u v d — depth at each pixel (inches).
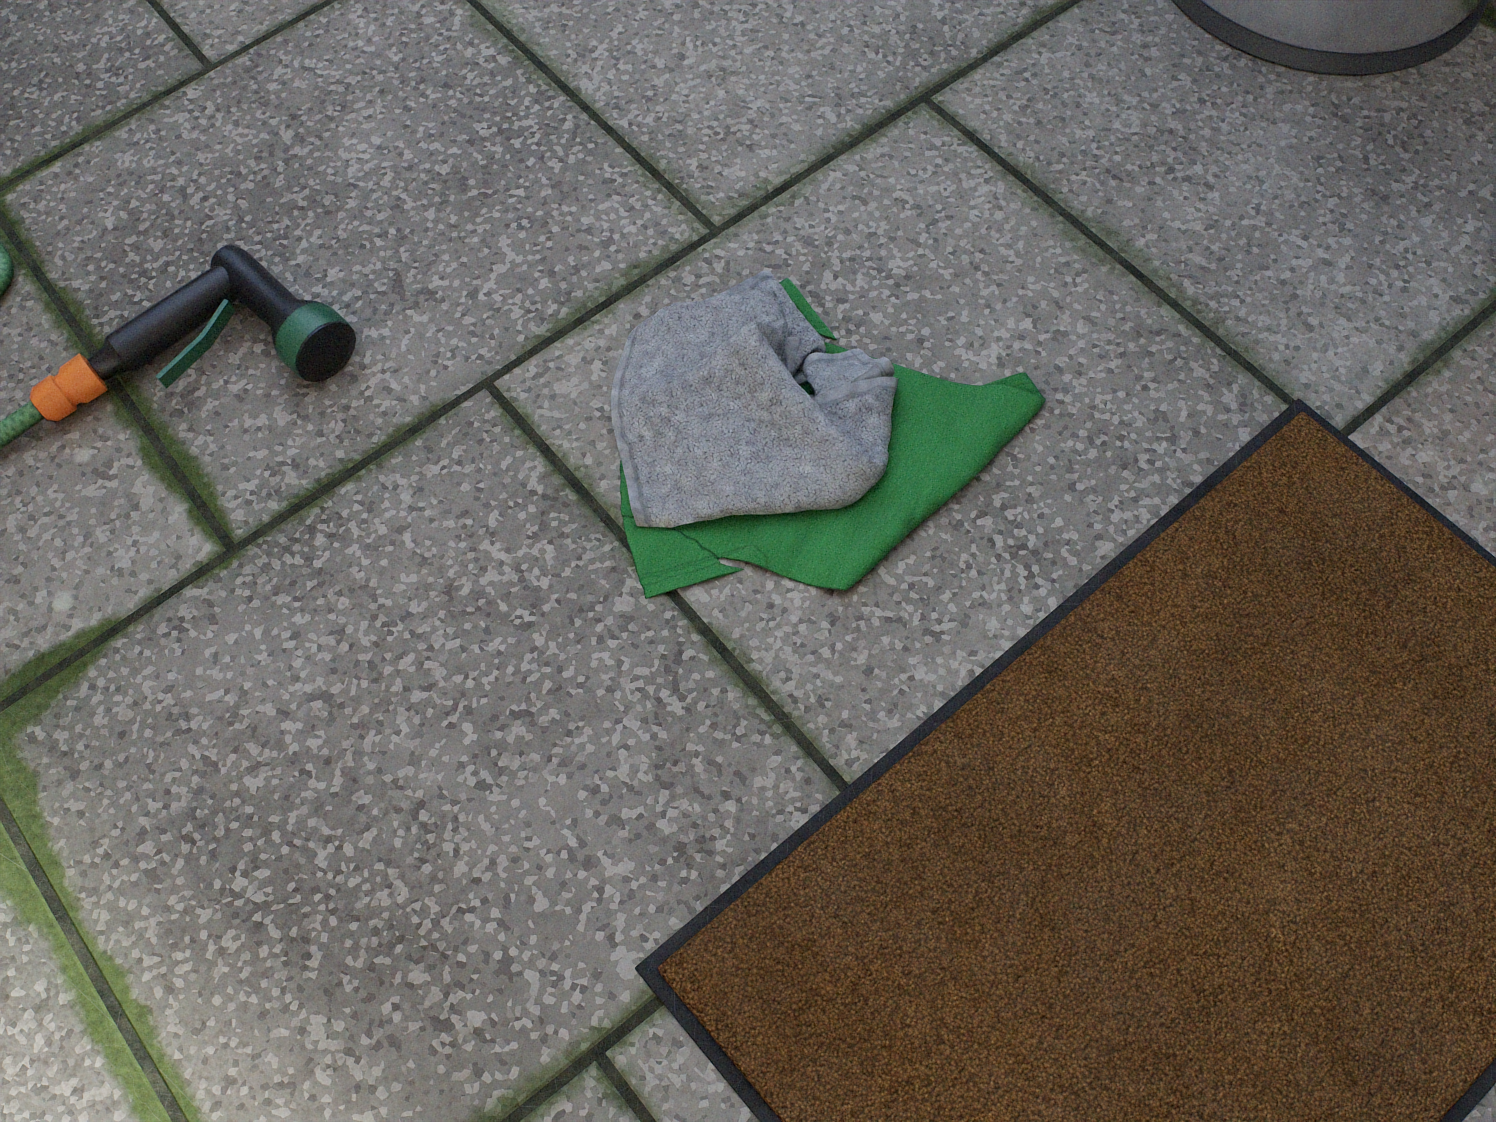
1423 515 39.81
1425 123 46.98
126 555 41.19
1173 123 47.32
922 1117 33.05
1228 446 41.49
